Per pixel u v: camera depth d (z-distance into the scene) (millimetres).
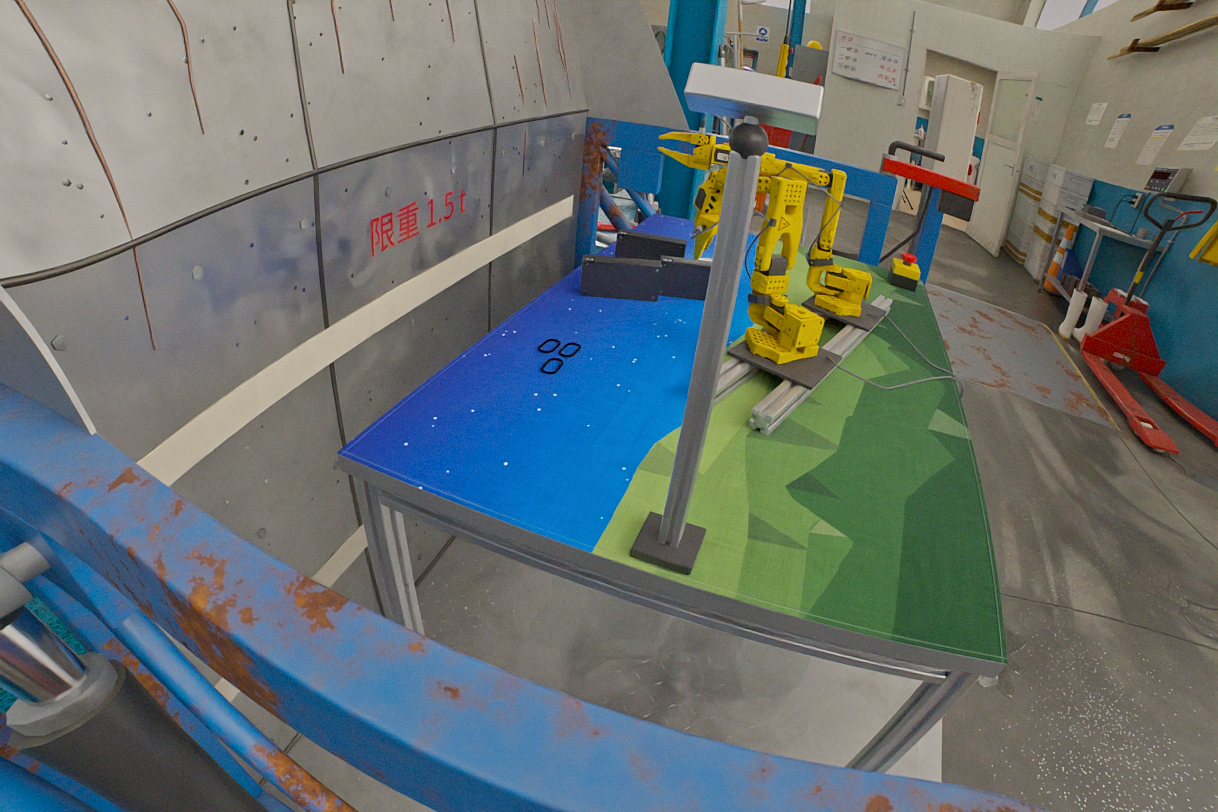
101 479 233
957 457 759
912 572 568
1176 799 965
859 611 523
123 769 369
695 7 2115
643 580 562
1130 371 3200
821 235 1016
